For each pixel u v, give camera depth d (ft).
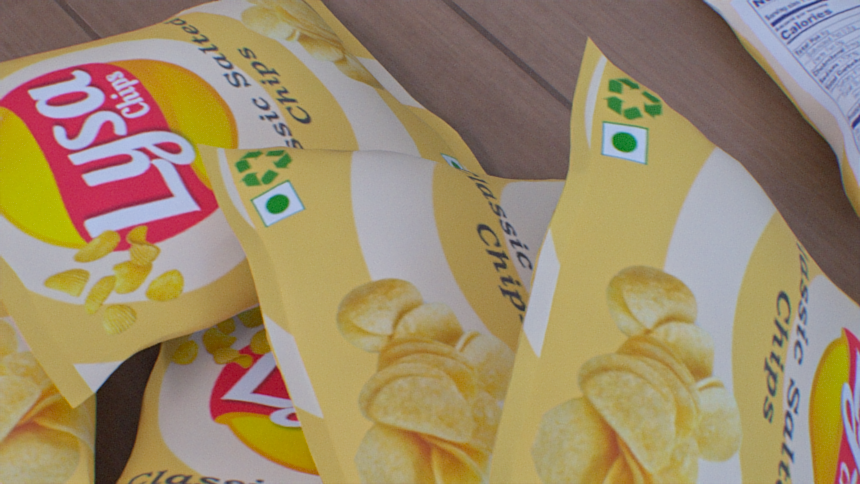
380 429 1.401
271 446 1.546
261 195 1.535
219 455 1.535
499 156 1.851
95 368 1.522
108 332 1.543
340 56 1.797
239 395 1.605
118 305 1.557
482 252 1.516
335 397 1.428
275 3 1.823
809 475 1.386
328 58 1.779
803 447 1.387
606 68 1.455
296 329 1.465
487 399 1.420
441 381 1.419
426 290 1.470
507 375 1.439
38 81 1.697
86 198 1.615
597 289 1.341
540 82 1.899
